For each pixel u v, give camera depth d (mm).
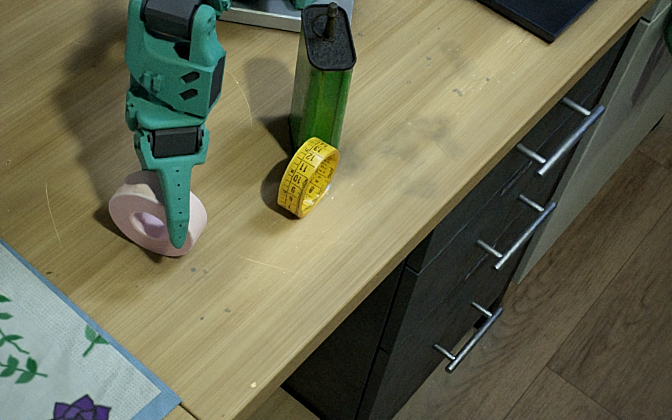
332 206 796
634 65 1334
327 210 793
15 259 729
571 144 1049
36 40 869
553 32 936
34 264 731
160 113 664
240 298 734
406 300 1070
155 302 723
